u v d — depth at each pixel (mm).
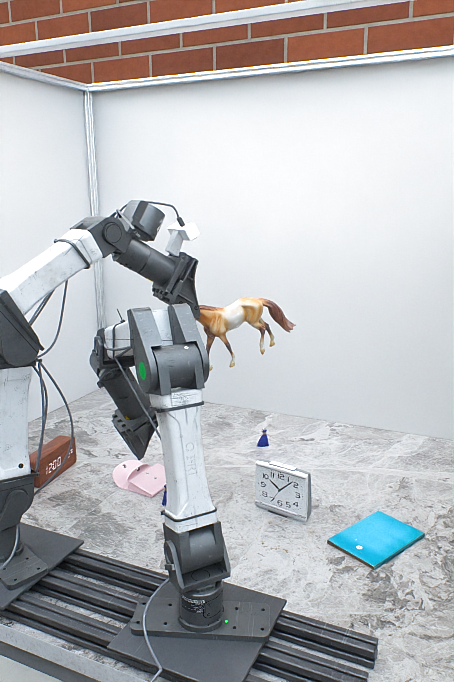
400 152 1471
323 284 1632
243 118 1622
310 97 1534
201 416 1760
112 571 987
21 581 936
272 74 1562
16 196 1594
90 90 1784
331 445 1549
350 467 1423
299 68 1510
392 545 1091
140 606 876
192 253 1784
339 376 1673
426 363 1561
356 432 1633
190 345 835
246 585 993
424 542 1113
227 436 1612
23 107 1586
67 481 1362
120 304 1941
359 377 1649
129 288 1911
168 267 1105
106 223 1013
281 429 1658
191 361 818
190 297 1149
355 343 1631
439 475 1379
